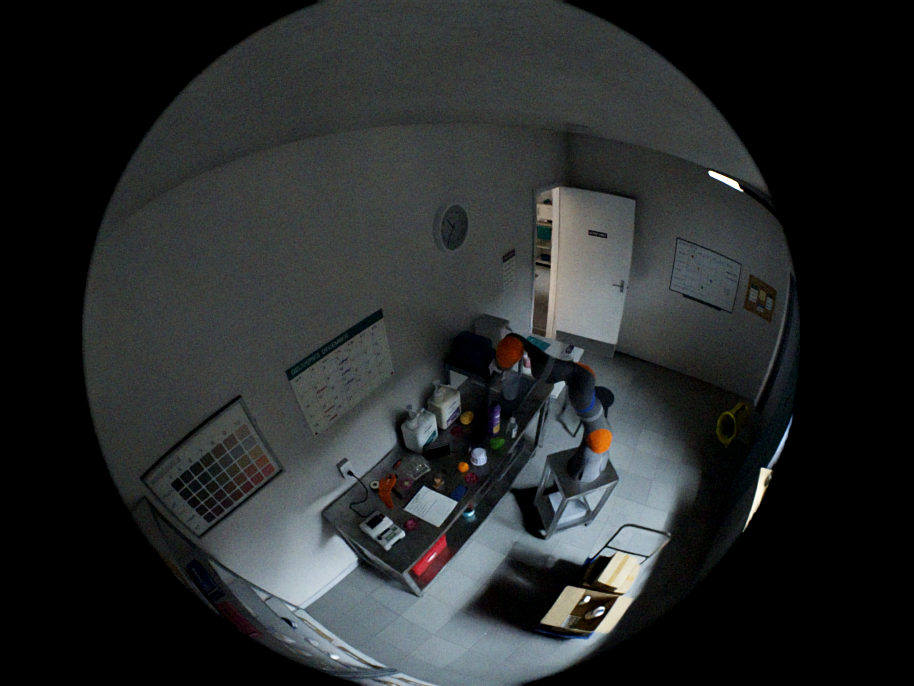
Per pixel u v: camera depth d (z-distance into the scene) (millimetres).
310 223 1218
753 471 1492
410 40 141
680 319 3355
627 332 3945
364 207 1410
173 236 757
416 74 264
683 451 2628
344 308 1500
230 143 415
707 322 3091
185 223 782
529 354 1671
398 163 1473
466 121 1494
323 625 1561
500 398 2408
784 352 1971
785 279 1773
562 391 3663
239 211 949
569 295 3957
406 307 1847
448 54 187
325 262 1341
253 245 1046
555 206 3524
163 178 359
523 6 69
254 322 1142
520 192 2544
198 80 64
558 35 110
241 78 115
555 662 1064
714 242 2602
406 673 1149
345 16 75
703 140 354
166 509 798
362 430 1827
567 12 61
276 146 948
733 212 2199
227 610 583
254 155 903
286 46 94
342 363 1577
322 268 1338
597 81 226
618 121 629
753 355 2665
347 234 1387
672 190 2691
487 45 158
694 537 1718
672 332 3503
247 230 1004
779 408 1329
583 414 1627
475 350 2119
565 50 142
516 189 2477
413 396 2138
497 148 2102
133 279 652
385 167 1421
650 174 2777
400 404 2050
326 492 1699
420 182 1636
